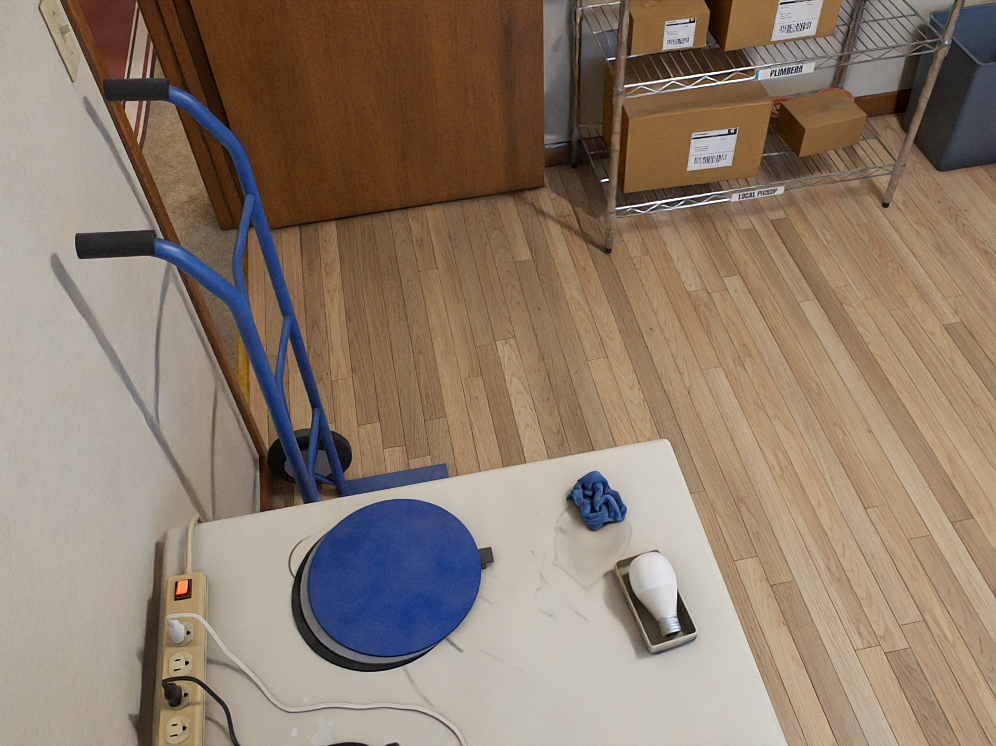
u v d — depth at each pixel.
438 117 2.639
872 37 2.855
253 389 2.420
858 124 2.671
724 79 2.321
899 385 2.326
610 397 2.345
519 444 2.261
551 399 2.350
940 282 2.559
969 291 2.531
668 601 1.132
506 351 2.466
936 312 2.486
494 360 2.447
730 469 2.184
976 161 2.865
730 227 2.752
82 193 1.243
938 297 2.522
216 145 2.606
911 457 2.184
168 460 1.428
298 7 2.315
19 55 1.103
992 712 1.785
